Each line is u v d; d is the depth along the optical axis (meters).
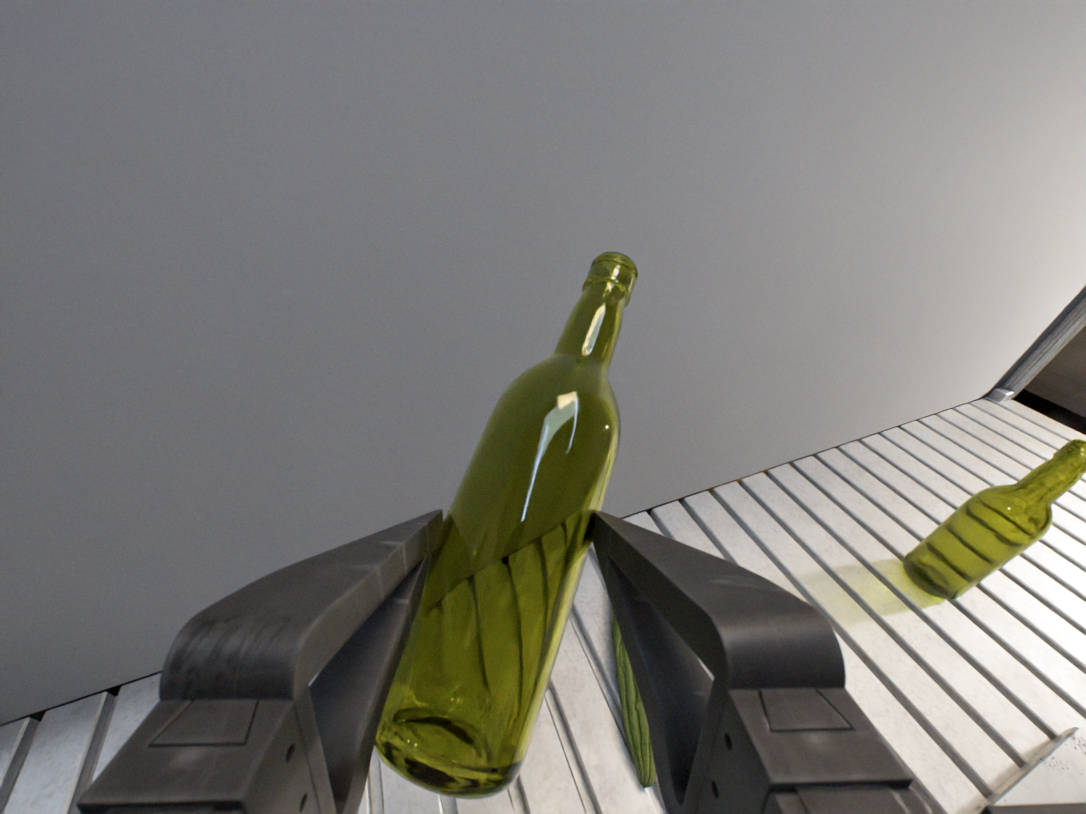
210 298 0.189
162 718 0.058
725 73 0.215
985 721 0.330
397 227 0.201
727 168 0.249
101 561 0.249
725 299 0.317
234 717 0.059
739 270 0.304
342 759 0.083
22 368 0.178
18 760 0.288
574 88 0.194
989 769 0.305
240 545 0.282
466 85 0.178
